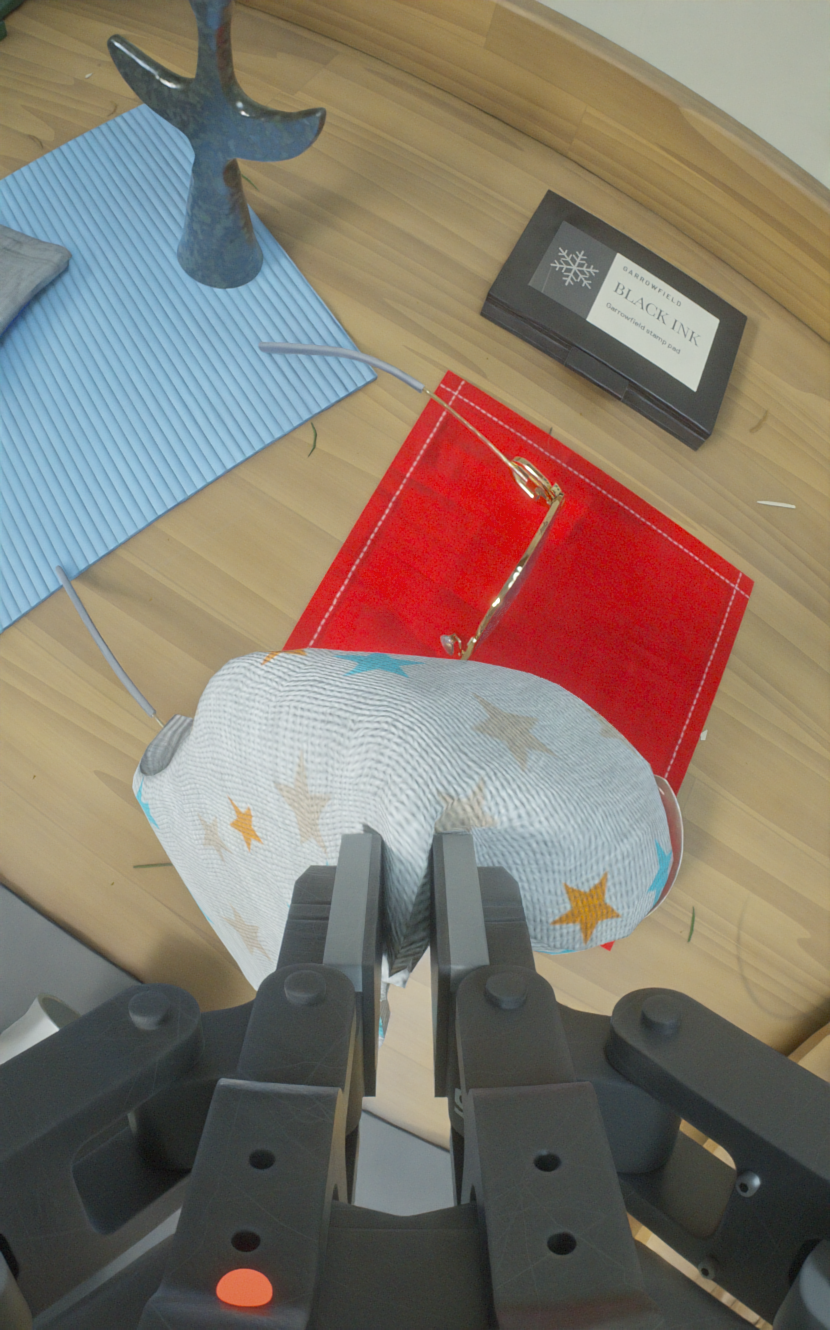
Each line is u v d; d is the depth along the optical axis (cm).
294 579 30.8
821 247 33.7
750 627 33.4
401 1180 25.8
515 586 26.4
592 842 14.1
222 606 30.1
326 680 16.0
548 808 13.9
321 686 15.9
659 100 32.2
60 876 26.9
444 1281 5.8
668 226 38.3
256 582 30.5
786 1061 7.9
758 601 33.7
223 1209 5.8
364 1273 5.9
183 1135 8.7
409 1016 27.7
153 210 33.6
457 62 36.1
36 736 27.9
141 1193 8.4
